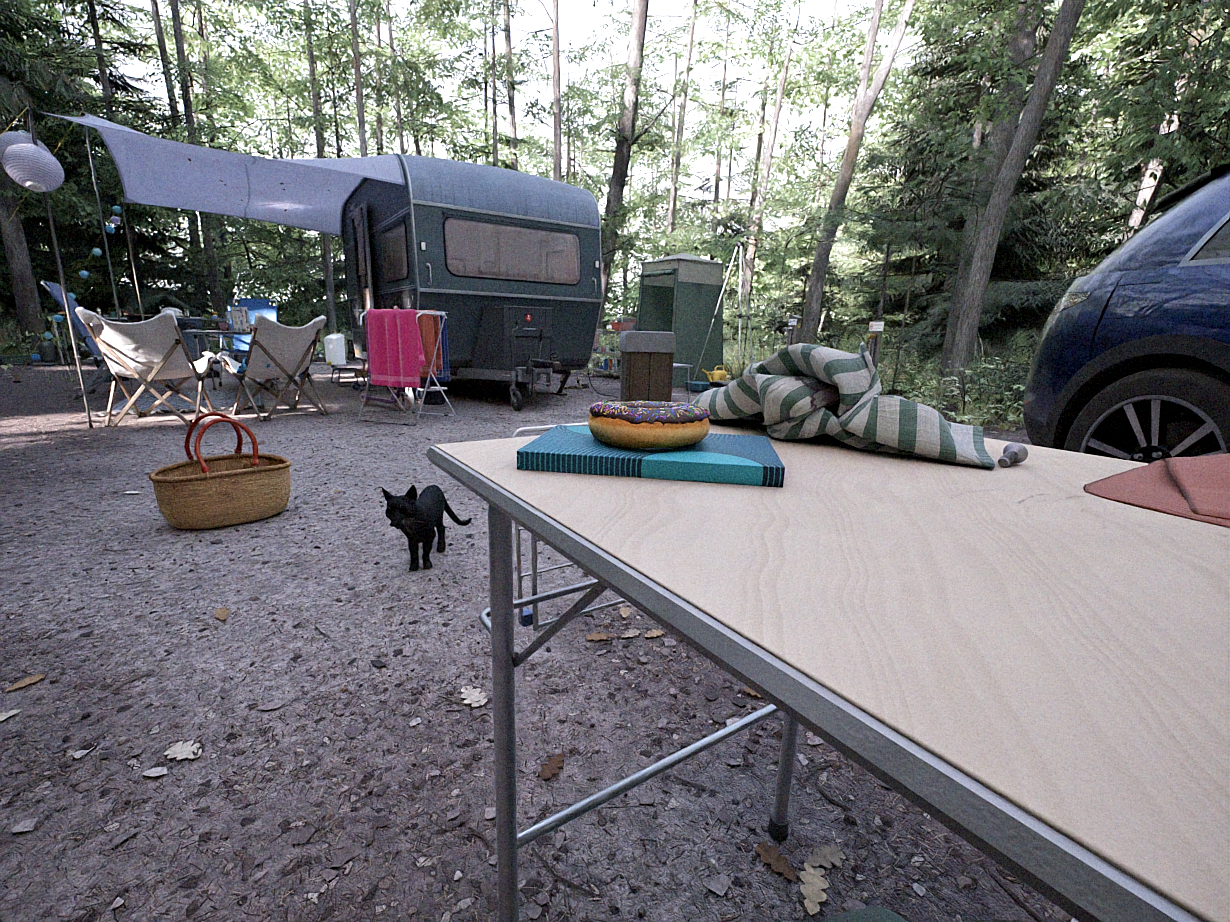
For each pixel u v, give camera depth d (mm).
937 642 204
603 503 357
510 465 449
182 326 9976
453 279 5352
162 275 12587
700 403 690
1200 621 225
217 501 2152
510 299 5713
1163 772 145
